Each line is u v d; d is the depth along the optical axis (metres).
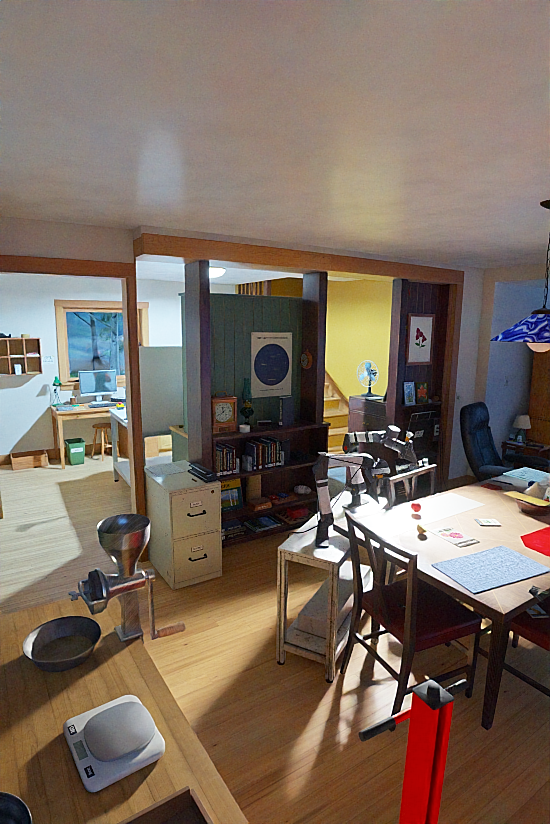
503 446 5.364
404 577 3.432
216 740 2.035
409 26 0.980
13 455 6.069
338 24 0.981
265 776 1.865
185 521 3.201
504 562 2.111
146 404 4.250
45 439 6.302
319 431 4.325
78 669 1.205
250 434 3.783
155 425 4.325
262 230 3.212
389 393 4.660
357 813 1.711
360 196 2.337
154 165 1.901
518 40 1.011
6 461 6.064
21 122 1.470
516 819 1.673
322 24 0.982
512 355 5.307
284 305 4.132
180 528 3.189
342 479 5.661
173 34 1.020
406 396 4.732
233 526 3.931
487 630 2.436
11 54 1.083
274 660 2.554
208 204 2.527
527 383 5.576
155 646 2.653
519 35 0.993
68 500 4.870
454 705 2.235
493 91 1.248
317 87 1.258
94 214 2.750
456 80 1.199
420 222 2.887
